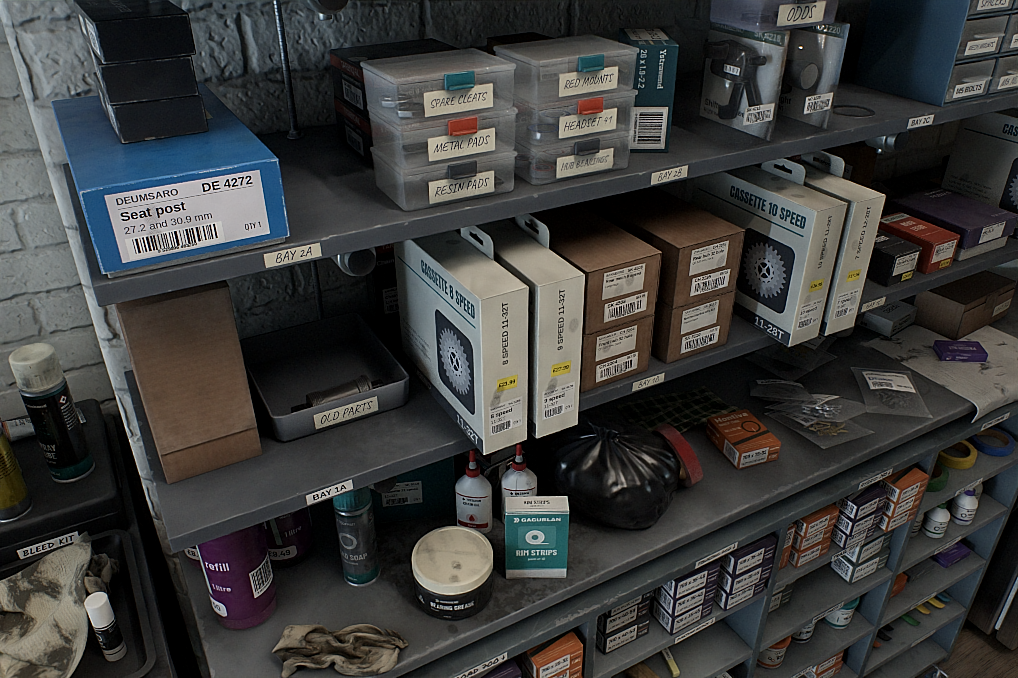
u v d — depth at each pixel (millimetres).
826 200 1012
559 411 910
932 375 1561
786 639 1623
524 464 1162
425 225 764
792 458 1349
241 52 937
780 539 1353
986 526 1881
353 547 1073
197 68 922
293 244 707
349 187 827
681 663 1470
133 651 1000
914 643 1910
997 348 1646
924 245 1257
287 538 1111
